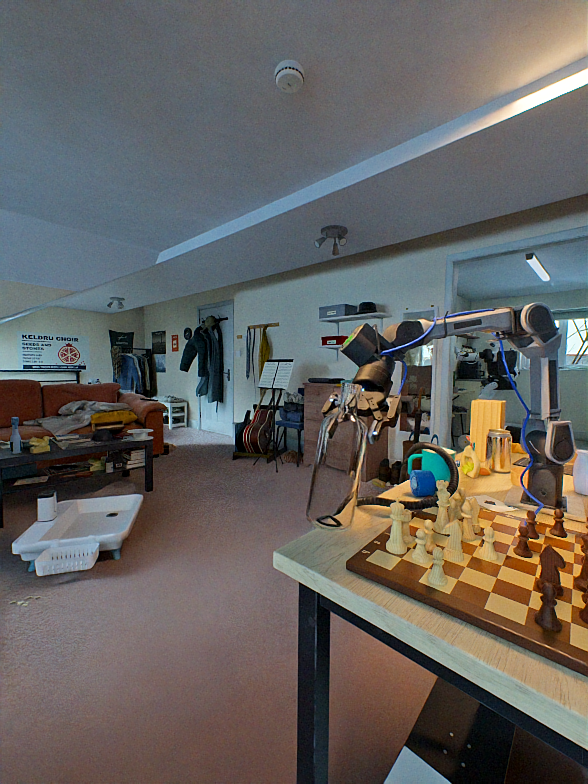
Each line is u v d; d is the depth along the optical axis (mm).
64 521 2060
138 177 2030
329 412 652
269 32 1157
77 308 6135
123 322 6785
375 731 1034
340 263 3836
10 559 1918
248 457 4077
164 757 963
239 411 5133
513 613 422
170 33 1168
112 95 1433
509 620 410
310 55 1237
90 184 2122
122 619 1467
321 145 1716
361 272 3663
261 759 958
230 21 1125
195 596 1609
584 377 5356
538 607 433
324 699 586
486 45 1201
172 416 6456
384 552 552
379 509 752
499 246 2799
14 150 1815
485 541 547
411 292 3309
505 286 5218
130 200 2310
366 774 929
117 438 2914
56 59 1279
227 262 3314
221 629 1411
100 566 1849
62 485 3085
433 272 3165
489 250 2847
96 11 1108
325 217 2308
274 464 3793
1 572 1800
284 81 1295
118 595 1617
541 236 2617
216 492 2932
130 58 1264
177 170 1950
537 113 1385
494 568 514
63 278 3063
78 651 1308
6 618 1479
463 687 418
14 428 2390
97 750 982
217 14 1105
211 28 1148
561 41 1193
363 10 1087
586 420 5361
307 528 2291
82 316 6270
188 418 6098
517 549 554
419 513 703
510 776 934
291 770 934
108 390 4169
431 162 1697
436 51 1221
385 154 1757
